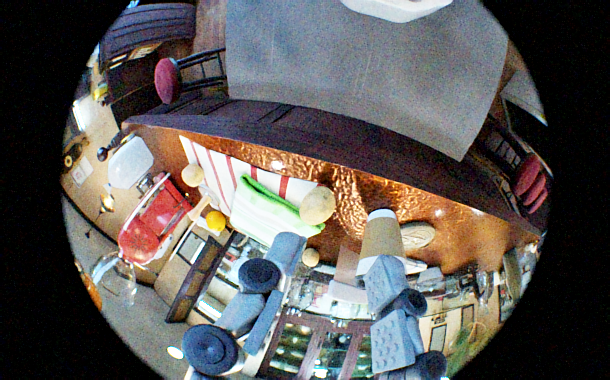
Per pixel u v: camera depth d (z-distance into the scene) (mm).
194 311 939
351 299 225
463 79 82
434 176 167
